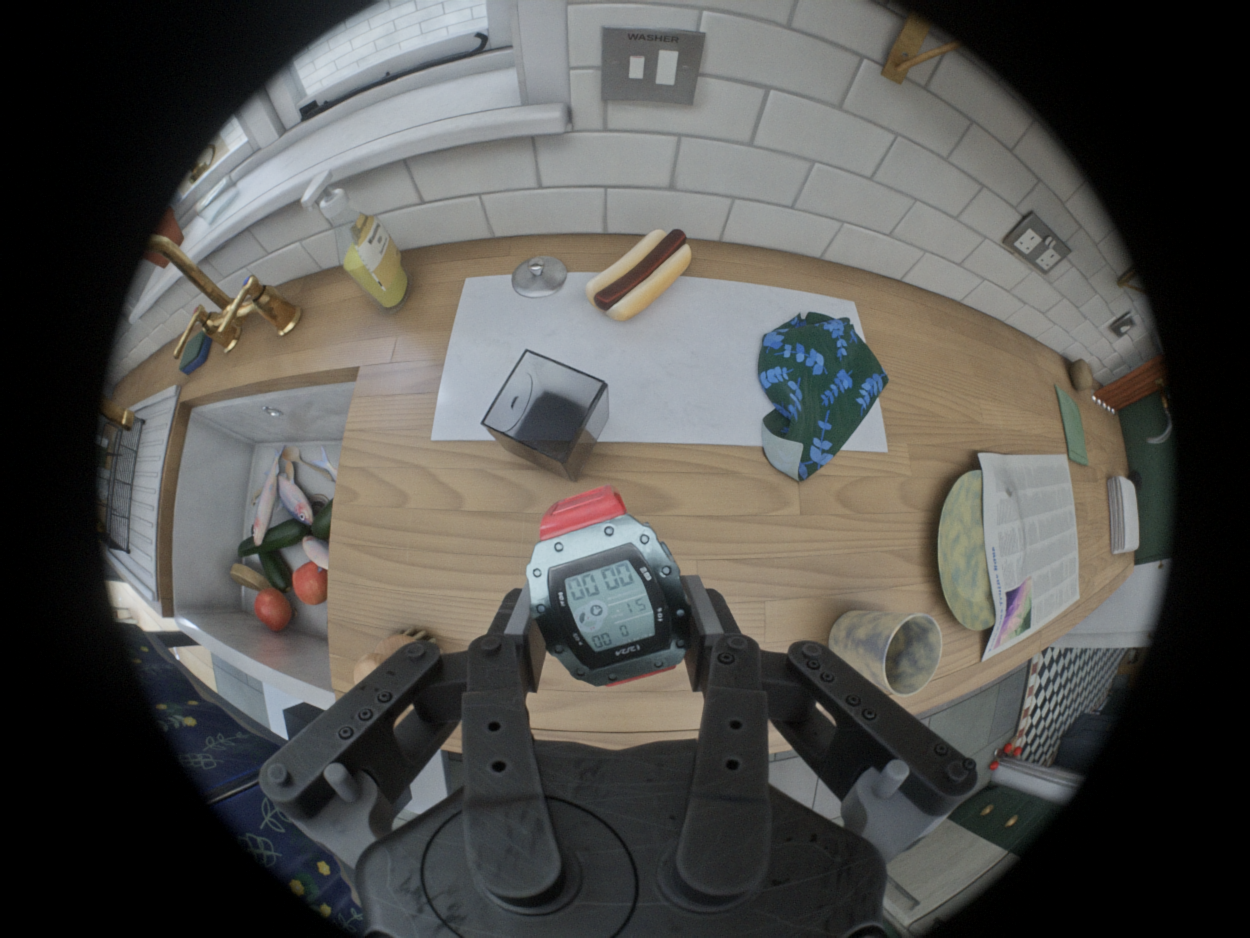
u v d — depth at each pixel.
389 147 0.230
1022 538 0.354
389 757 0.055
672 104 0.248
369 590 0.322
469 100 0.247
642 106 0.251
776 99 0.226
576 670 0.101
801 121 0.245
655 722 0.314
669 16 0.146
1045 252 0.260
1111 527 0.402
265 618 0.444
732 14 0.137
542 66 0.200
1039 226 0.226
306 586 0.478
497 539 0.344
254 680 0.981
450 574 0.333
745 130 0.271
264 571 0.505
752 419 0.383
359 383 0.370
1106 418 0.483
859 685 0.068
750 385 0.391
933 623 0.251
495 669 0.075
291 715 0.602
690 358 0.394
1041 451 0.417
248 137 0.180
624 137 0.289
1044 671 1.178
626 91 0.227
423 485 0.350
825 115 0.230
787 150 0.286
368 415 0.362
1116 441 0.474
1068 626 0.350
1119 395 0.415
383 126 0.239
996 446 0.407
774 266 0.437
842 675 0.073
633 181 0.348
